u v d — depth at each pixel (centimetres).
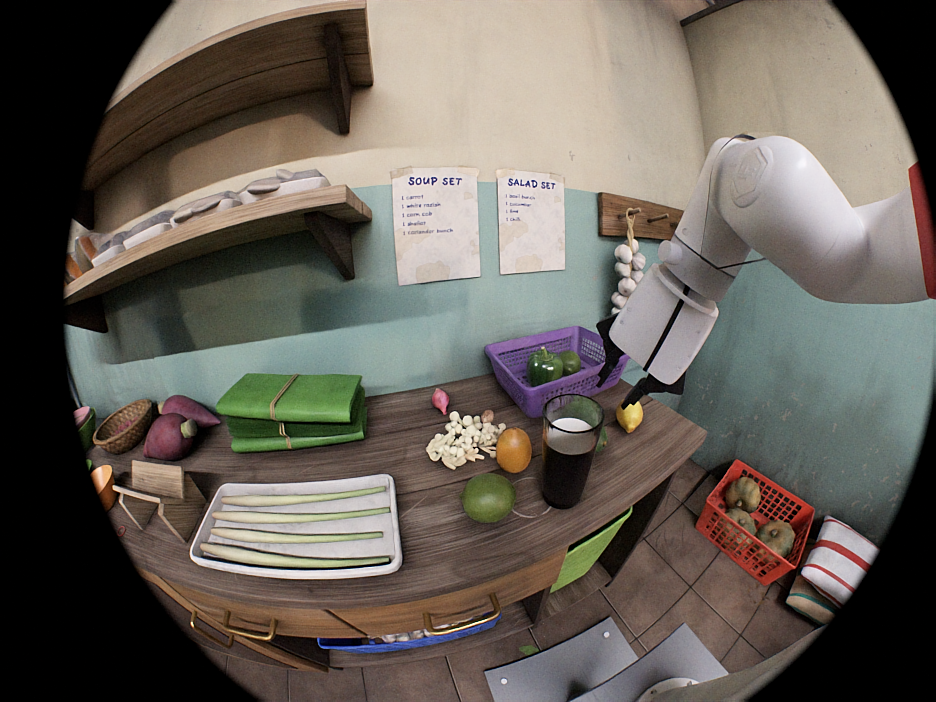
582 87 57.0
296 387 37.2
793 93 36.2
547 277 66.3
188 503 13.2
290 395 34.5
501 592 24.4
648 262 81.1
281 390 34.7
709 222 16.0
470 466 36.5
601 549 52.1
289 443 33.2
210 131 25.3
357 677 23.8
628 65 60.5
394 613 18.3
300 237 42.0
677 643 13.2
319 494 26.1
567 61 53.3
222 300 36.1
